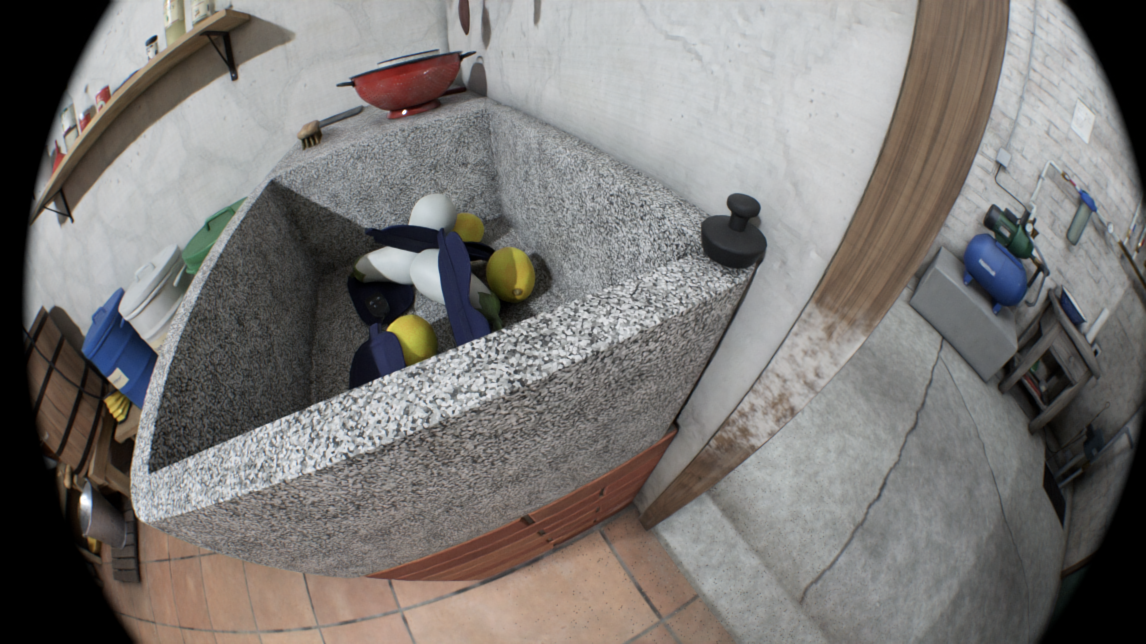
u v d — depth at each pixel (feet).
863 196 0.424
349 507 0.431
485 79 2.028
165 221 1.666
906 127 0.301
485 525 0.898
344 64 2.272
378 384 0.433
